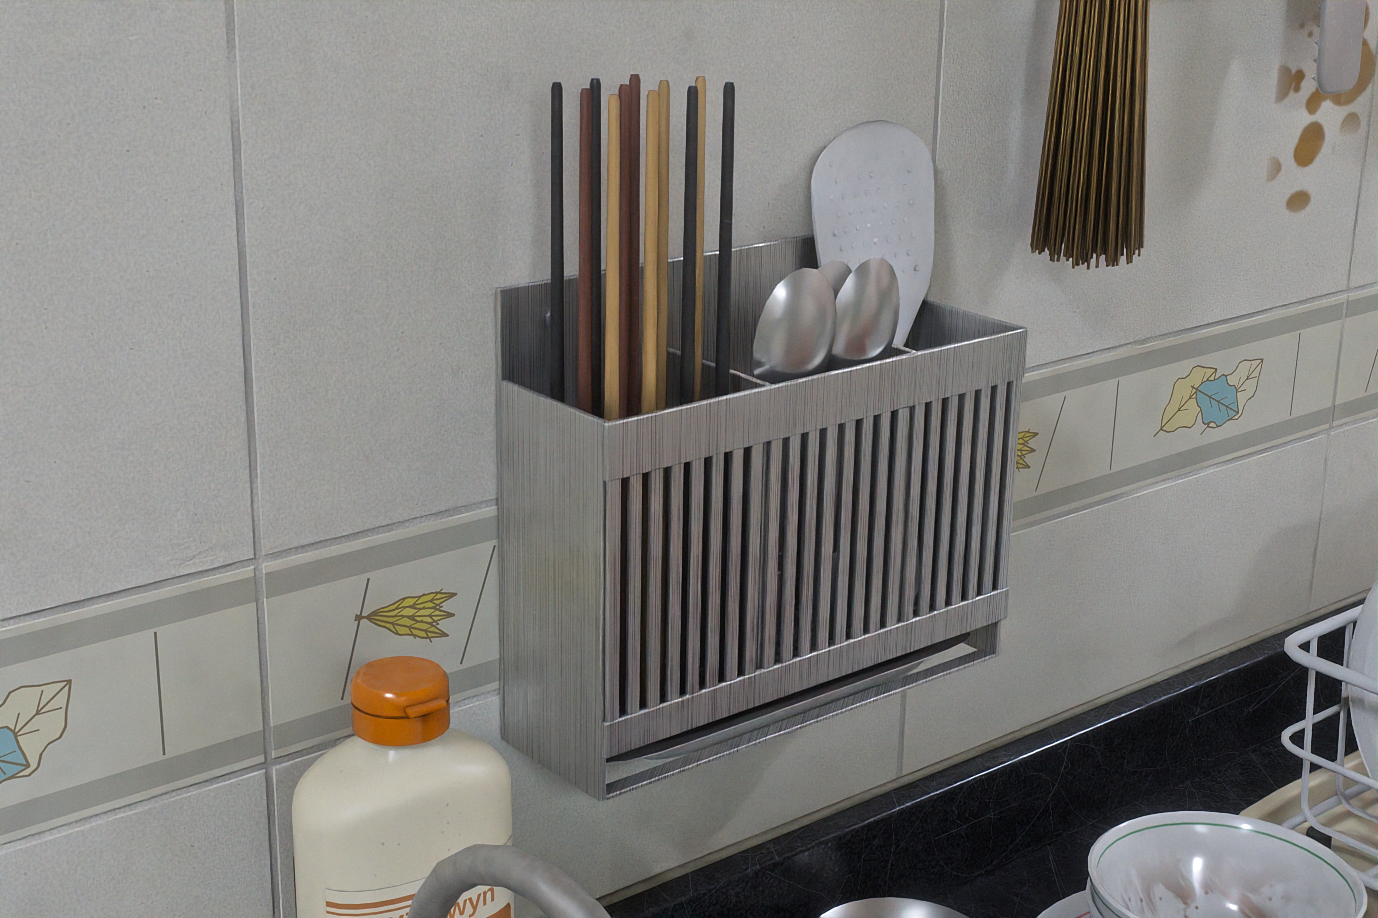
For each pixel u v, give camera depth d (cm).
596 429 73.2
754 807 93.5
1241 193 104.9
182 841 74.3
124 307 67.4
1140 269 101.2
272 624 74.3
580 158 72.7
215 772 74.4
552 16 75.2
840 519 81.8
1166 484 107.5
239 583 73.0
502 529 79.4
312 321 72.1
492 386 77.8
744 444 77.2
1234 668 112.7
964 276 93.1
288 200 70.2
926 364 82.5
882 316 80.2
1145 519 107.0
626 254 74.9
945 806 99.2
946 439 84.6
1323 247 110.9
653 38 78.4
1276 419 112.4
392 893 70.6
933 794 98.5
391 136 72.2
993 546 88.3
